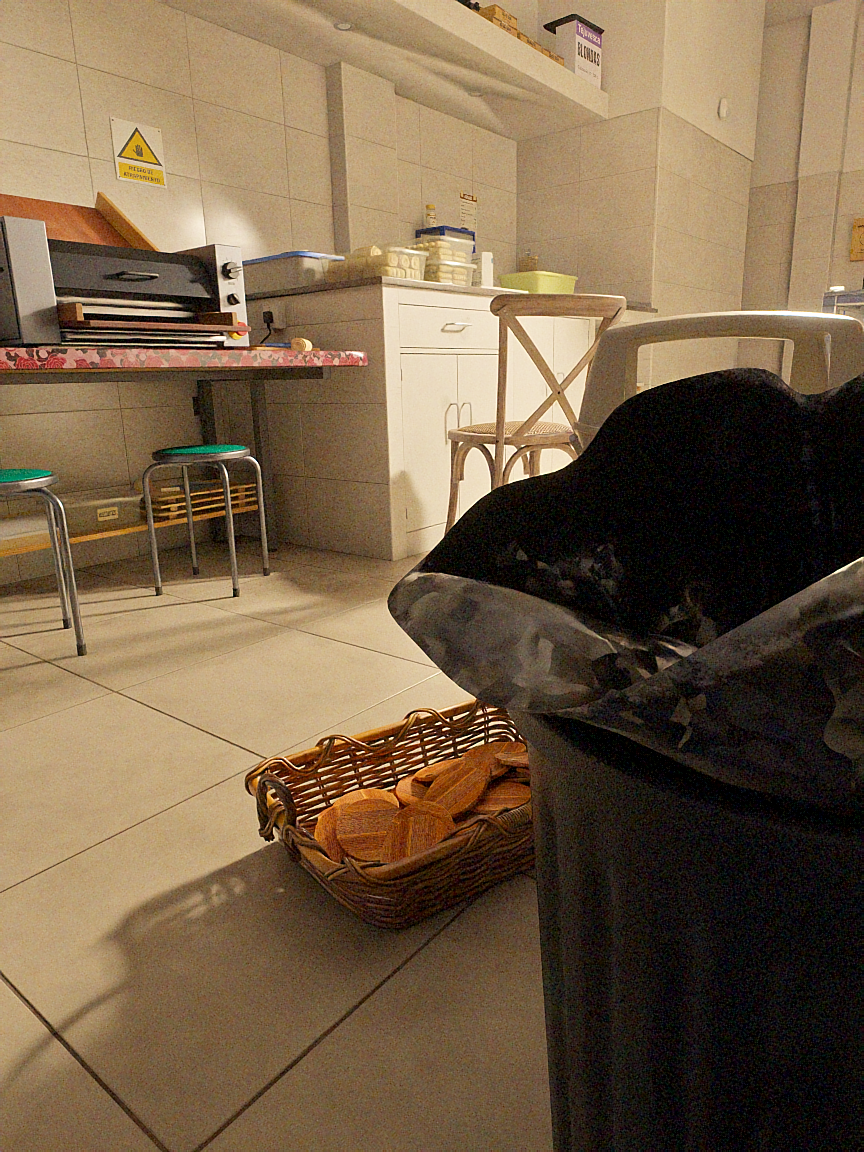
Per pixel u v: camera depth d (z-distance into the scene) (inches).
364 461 109.67
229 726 59.16
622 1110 18.37
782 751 11.85
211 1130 27.31
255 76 121.82
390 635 78.95
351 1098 28.40
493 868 39.47
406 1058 30.00
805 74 215.13
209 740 56.94
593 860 17.33
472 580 17.20
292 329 113.01
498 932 36.62
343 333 106.84
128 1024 31.92
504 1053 30.10
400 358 105.64
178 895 39.86
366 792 45.22
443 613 16.39
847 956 13.60
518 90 145.42
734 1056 15.44
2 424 100.01
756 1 186.66
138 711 62.27
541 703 13.78
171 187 113.49
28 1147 26.87
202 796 49.30
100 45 102.79
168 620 85.85
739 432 23.96
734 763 12.32
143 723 60.06
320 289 106.67
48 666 72.81
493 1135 26.88
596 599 25.54
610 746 15.56
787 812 13.10
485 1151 26.33
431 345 110.32
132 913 38.60
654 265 164.51
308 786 45.21
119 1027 31.79
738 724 11.88
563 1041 21.33
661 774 14.43
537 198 177.73
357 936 36.60
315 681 67.49
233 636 79.93
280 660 72.76
